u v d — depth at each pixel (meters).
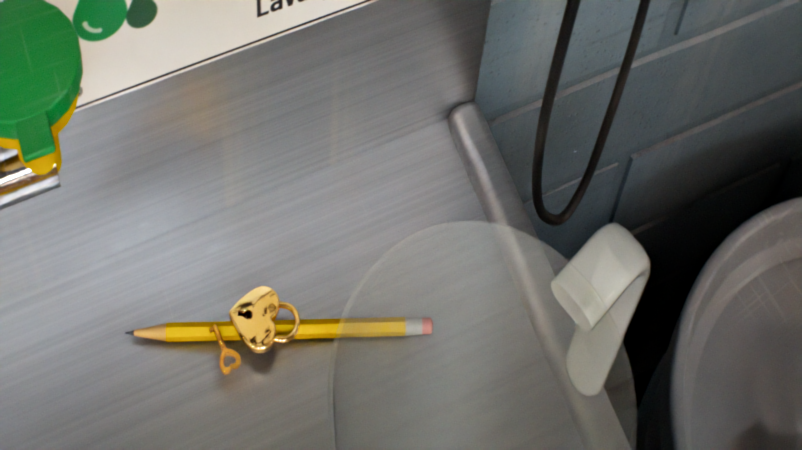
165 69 0.535
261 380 0.590
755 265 0.780
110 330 0.596
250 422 0.579
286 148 0.622
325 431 0.580
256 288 0.601
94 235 0.599
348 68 0.599
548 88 0.536
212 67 0.552
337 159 0.650
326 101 0.610
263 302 0.597
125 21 0.503
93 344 0.592
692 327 0.725
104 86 0.524
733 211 1.043
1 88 0.409
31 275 0.598
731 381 0.742
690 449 0.718
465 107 0.664
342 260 0.624
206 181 0.610
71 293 0.604
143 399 0.580
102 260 0.614
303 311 0.609
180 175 0.597
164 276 0.613
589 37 0.744
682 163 0.930
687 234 1.032
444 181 0.652
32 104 0.407
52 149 0.400
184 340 0.594
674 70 0.823
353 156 0.655
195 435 0.574
